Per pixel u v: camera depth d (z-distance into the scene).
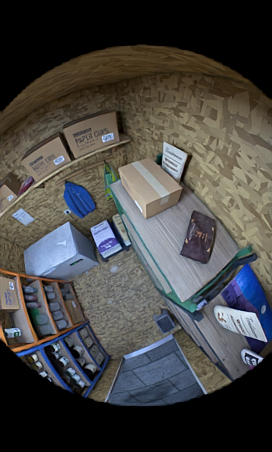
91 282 1.953
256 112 0.140
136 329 1.555
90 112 0.718
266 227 0.314
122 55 0.079
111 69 0.175
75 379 0.444
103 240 1.886
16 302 0.609
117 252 2.062
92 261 1.808
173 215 0.593
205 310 0.380
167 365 1.151
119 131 1.039
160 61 0.120
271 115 0.103
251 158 0.263
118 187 0.697
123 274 2.021
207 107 0.277
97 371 0.807
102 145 0.876
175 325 1.554
